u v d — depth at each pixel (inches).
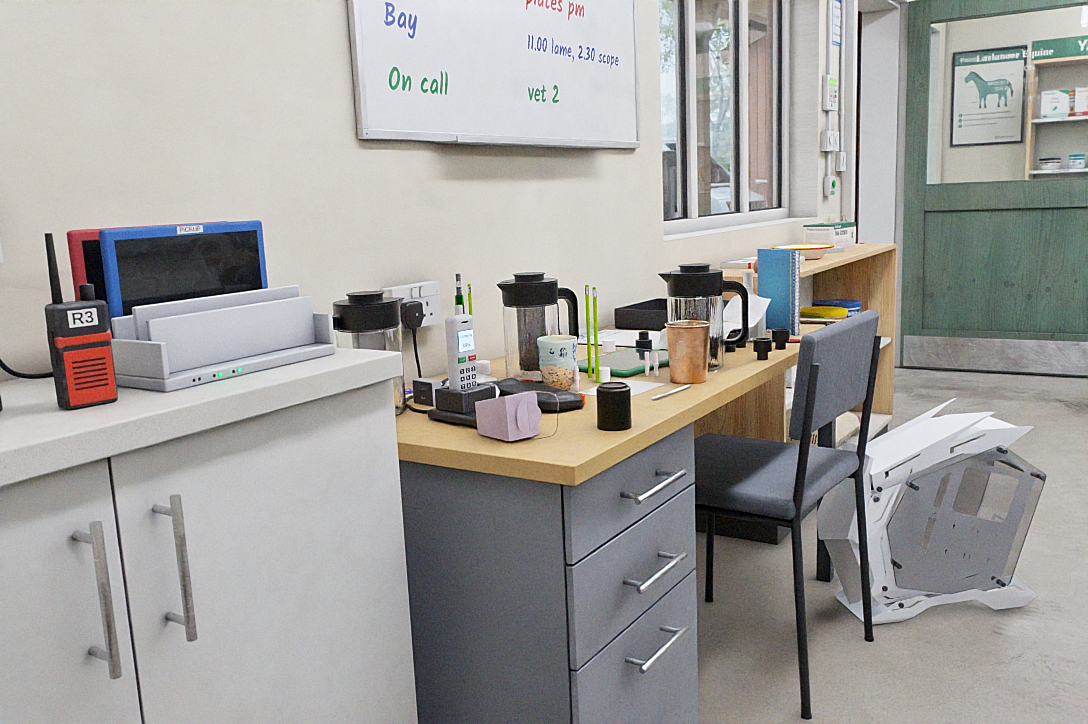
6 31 48.46
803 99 164.78
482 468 55.04
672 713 66.84
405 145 74.62
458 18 78.46
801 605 77.06
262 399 44.87
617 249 105.25
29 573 36.68
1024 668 84.75
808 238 151.40
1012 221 203.26
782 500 76.30
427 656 61.04
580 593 54.54
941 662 86.43
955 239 209.62
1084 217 196.34
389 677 55.09
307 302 52.72
